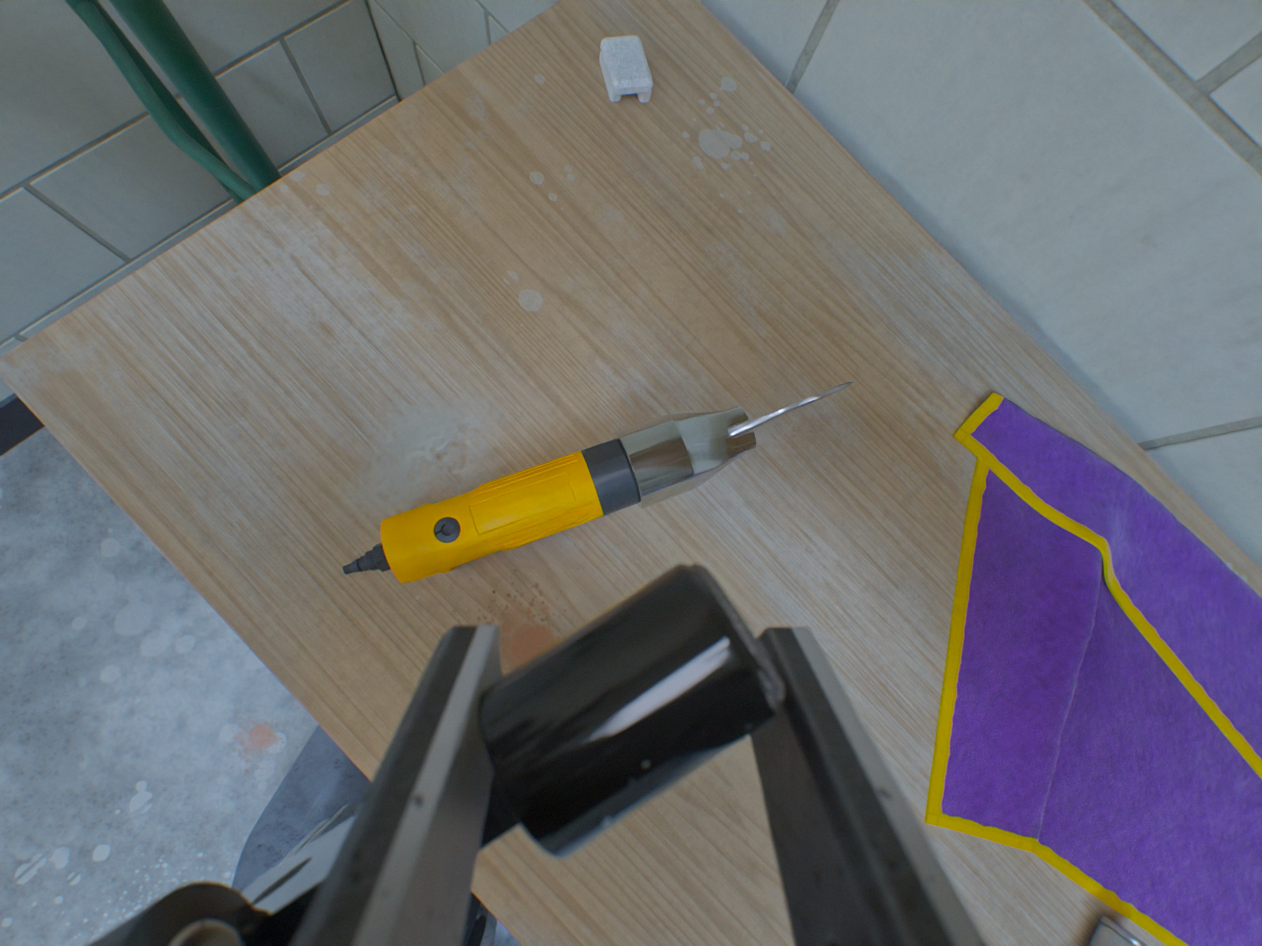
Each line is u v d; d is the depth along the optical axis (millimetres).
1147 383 417
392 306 364
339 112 1037
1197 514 428
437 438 352
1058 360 457
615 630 77
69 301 943
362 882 54
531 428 363
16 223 800
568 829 71
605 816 72
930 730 367
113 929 77
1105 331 413
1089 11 303
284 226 362
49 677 1007
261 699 1051
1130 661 395
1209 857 377
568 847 73
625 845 327
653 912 323
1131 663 395
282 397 343
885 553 384
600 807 71
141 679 1028
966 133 389
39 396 323
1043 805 355
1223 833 382
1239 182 305
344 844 59
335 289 360
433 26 820
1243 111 286
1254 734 397
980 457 404
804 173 430
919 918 53
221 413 336
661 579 82
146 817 992
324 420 344
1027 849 350
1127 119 321
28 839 961
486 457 355
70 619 1028
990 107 368
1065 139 350
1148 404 427
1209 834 380
